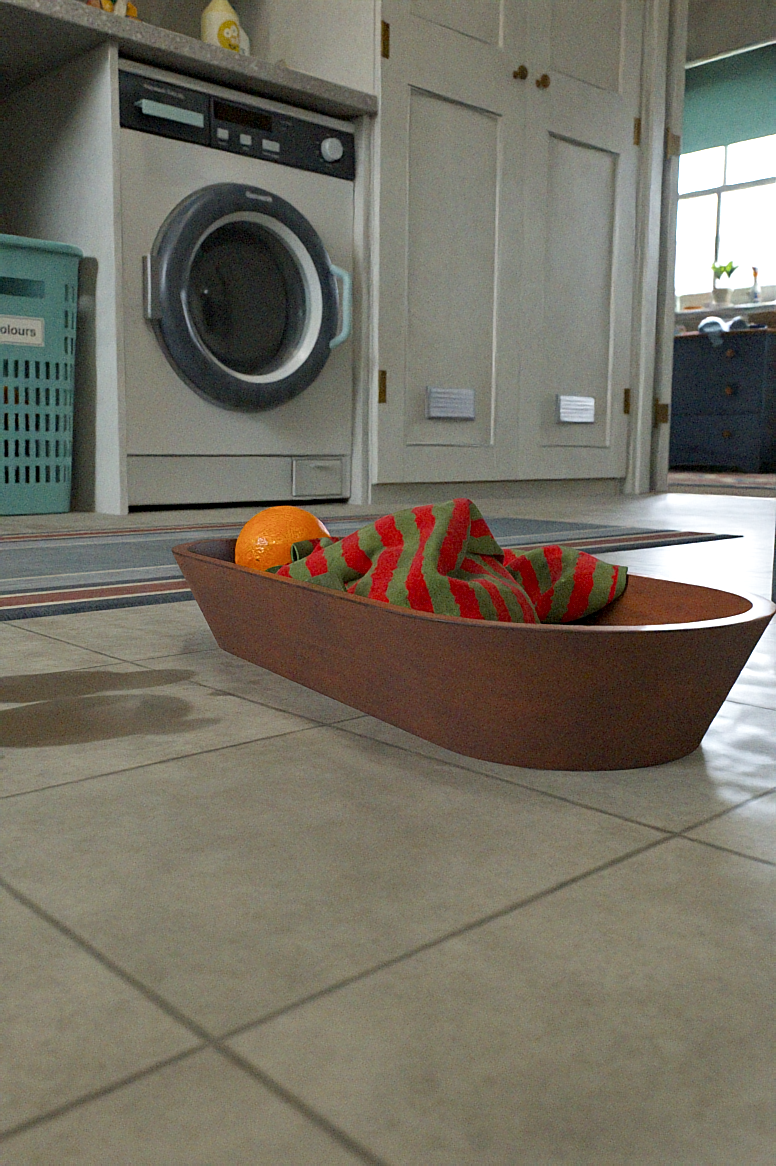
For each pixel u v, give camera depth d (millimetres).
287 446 2303
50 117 2086
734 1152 211
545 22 2653
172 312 2024
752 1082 234
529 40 2619
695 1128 218
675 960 290
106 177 1945
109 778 441
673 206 3115
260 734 509
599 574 602
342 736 507
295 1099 227
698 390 5813
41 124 2116
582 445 2939
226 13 2306
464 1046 247
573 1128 218
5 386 2001
